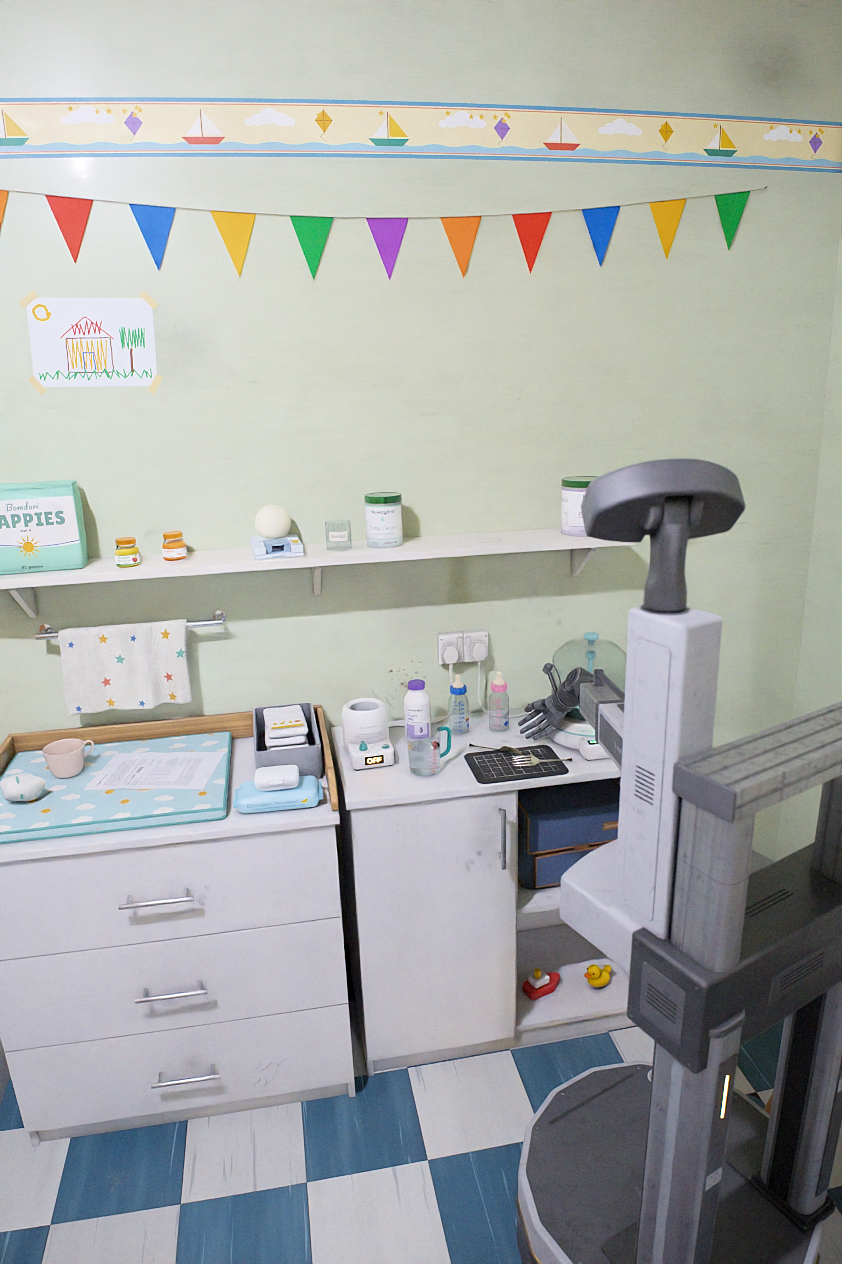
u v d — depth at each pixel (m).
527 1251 1.637
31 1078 1.958
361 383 2.149
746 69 2.101
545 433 2.280
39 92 1.825
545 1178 1.667
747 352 2.323
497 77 1.998
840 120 2.184
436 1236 1.801
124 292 1.981
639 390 2.295
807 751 1.177
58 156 1.870
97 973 1.909
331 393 2.142
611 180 2.120
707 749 1.188
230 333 2.054
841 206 2.253
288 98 1.927
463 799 2.029
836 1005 1.397
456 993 2.196
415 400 2.188
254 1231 1.821
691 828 1.159
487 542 2.182
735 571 2.515
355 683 2.383
